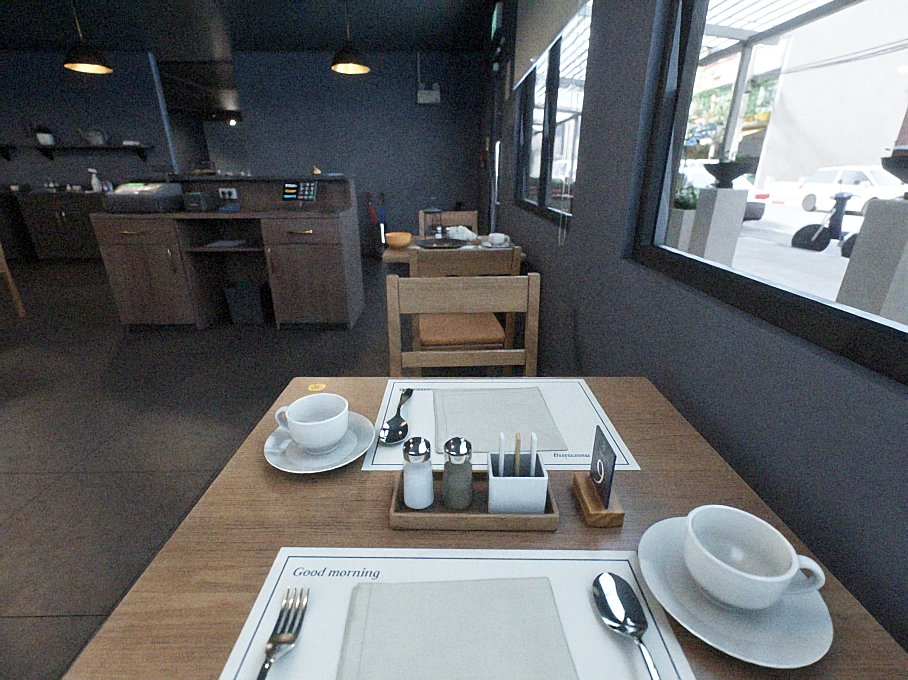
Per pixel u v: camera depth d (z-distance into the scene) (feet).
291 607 1.282
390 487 1.788
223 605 1.302
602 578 1.354
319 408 2.098
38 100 17.383
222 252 11.633
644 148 3.487
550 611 1.269
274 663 1.146
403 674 1.116
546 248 6.555
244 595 1.333
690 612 1.256
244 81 17.261
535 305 3.869
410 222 19.403
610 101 4.003
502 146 11.352
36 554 4.394
